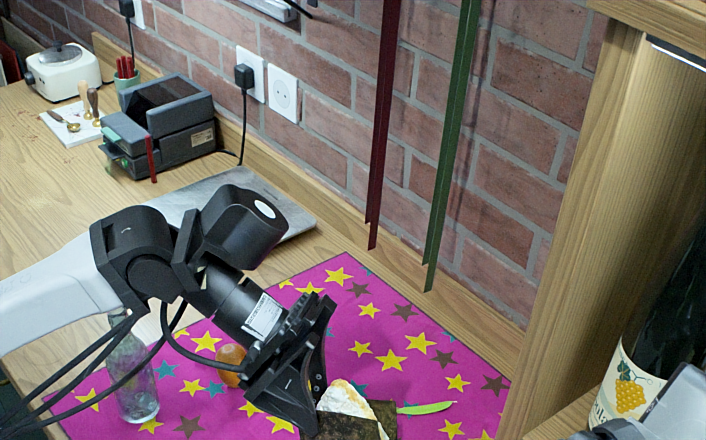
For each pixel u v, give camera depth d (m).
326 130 1.282
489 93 0.959
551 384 0.685
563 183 0.932
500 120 0.965
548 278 0.598
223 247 0.706
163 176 1.513
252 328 0.739
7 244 1.384
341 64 1.171
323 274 1.304
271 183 1.488
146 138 1.421
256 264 0.725
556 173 0.935
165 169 1.530
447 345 1.188
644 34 0.432
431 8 0.963
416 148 1.125
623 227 0.576
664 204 0.596
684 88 0.500
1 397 1.728
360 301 1.258
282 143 1.415
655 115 0.499
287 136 1.391
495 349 1.175
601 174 0.509
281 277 1.302
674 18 0.385
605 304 0.648
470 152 1.039
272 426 1.091
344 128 1.239
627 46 0.444
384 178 1.224
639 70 0.452
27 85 1.801
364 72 1.135
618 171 0.516
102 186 1.497
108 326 1.234
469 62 0.892
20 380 1.161
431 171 1.123
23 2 2.179
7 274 1.327
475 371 1.151
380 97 1.045
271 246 0.713
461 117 0.948
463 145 1.043
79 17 1.897
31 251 1.368
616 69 0.459
